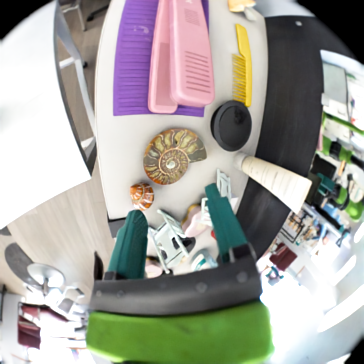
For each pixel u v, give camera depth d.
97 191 1.066
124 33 0.091
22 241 0.925
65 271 1.366
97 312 0.059
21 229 0.873
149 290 0.062
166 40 0.105
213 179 0.293
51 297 1.543
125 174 0.217
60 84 0.166
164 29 0.092
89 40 0.410
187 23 0.062
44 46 0.076
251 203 0.344
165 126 0.199
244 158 0.262
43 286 1.095
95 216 1.173
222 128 0.209
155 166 0.214
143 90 0.154
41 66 0.109
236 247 0.070
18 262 0.981
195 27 0.066
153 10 0.071
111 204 0.234
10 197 0.211
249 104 0.216
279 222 0.268
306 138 0.174
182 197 0.287
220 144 0.226
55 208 0.968
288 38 0.082
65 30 0.119
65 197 0.967
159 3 0.058
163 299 0.056
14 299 1.075
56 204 0.957
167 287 0.060
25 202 0.242
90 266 1.478
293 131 0.196
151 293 0.060
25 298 1.317
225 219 0.089
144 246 0.131
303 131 0.175
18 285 1.125
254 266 0.051
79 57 0.371
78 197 1.019
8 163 0.176
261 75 0.189
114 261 0.097
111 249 1.457
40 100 0.155
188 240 0.345
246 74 0.177
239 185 0.338
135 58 0.123
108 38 0.091
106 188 0.216
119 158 0.199
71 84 0.568
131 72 0.134
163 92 0.148
